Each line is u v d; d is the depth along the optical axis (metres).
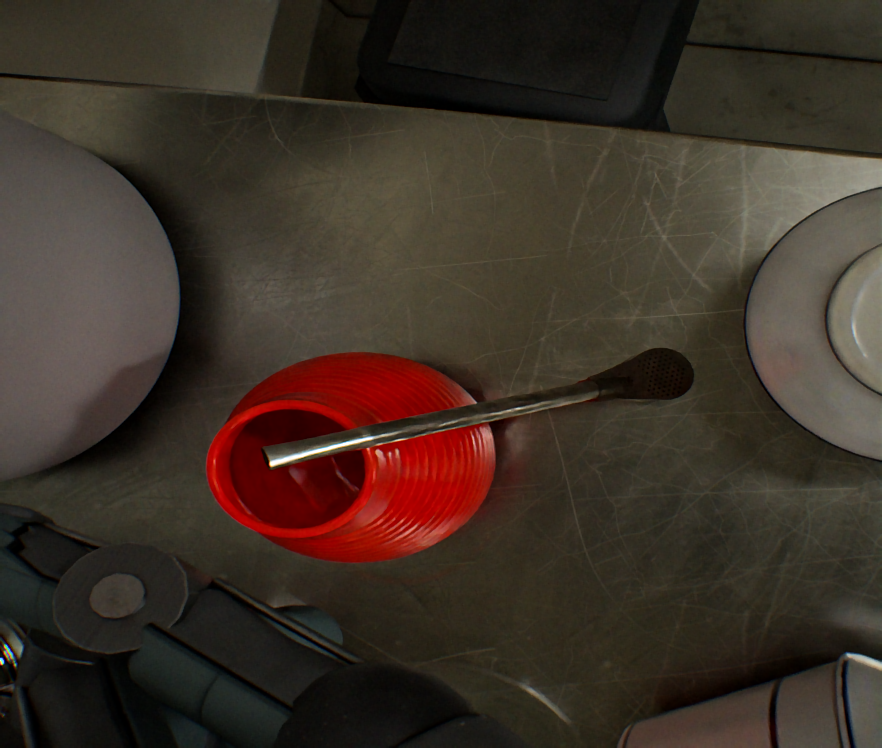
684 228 0.509
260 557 0.523
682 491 0.499
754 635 0.489
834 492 0.490
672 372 0.497
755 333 0.417
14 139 0.416
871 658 0.439
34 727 0.188
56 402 0.434
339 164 0.534
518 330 0.515
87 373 0.444
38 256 0.394
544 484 0.508
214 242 0.539
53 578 0.188
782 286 0.411
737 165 0.508
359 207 0.531
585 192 0.516
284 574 0.521
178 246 0.542
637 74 1.139
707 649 0.491
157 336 0.493
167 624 0.178
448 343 0.519
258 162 0.539
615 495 0.503
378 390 0.443
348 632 0.514
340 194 0.532
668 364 0.497
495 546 0.508
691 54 1.406
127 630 0.179
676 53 1.187
